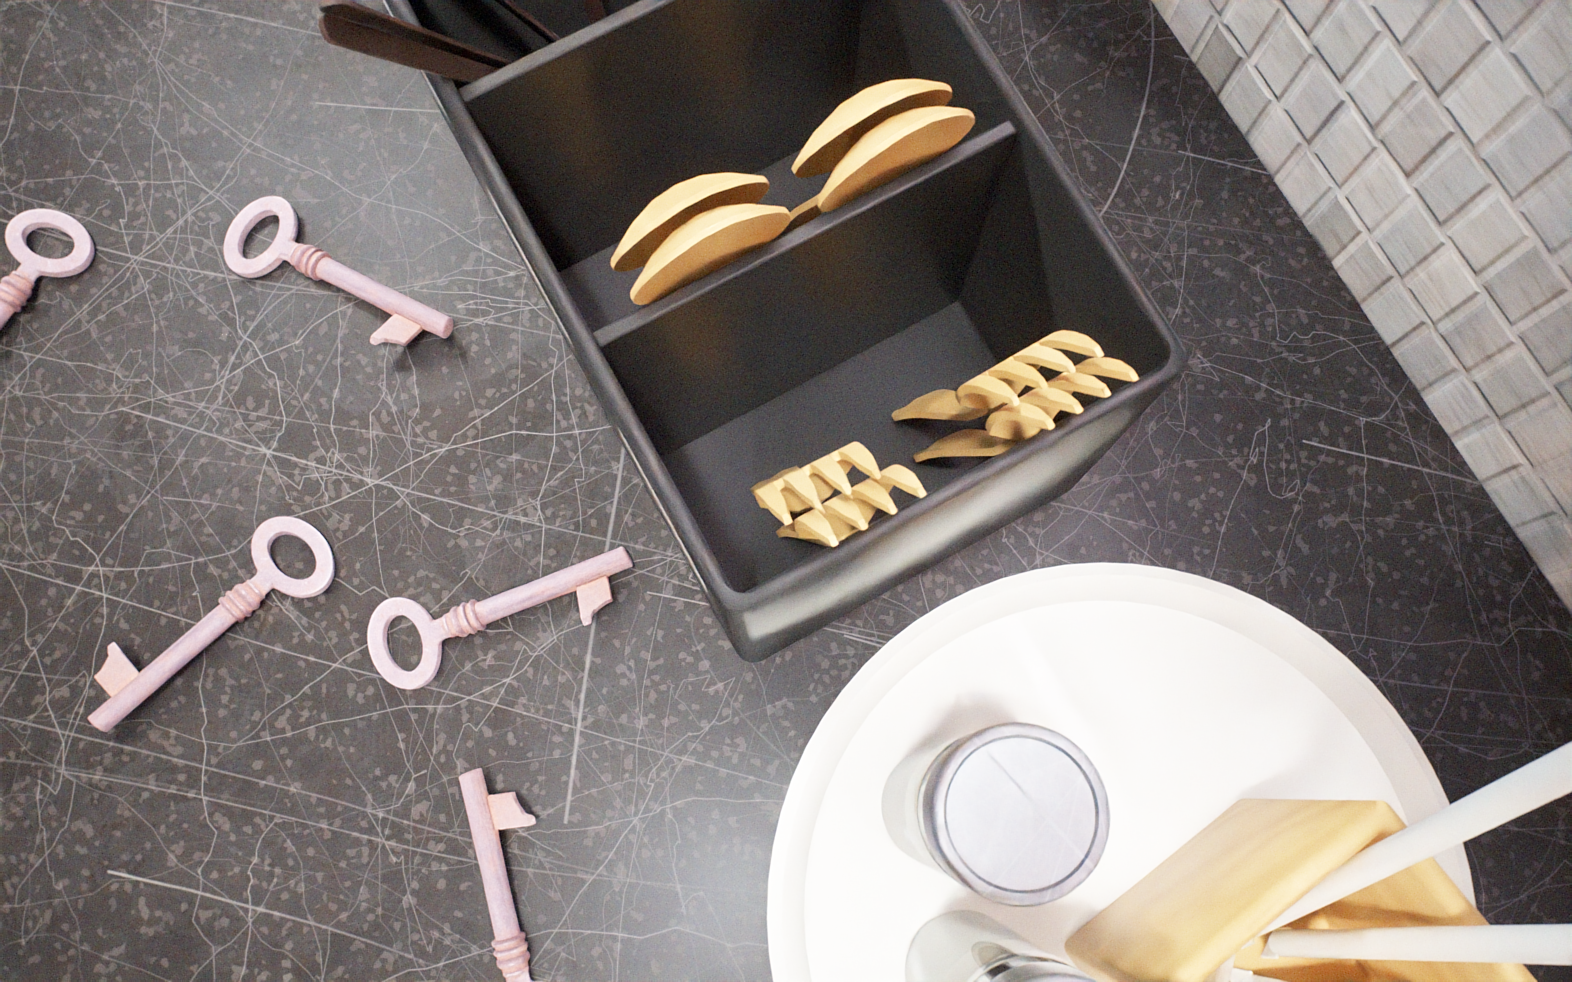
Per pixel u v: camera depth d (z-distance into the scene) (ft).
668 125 1.315
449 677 1.406
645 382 1.194
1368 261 1.451
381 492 1.449
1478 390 1.387
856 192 1.107
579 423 1.466
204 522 1.440
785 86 1.366
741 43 1.246
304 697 1.401
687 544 1.017
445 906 1.357
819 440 1.450
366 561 1.432
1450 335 1.385
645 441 1.030
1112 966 1.131
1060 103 1.552
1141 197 1.528
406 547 1.436
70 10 1.571
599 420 1.467
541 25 1.336
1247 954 1.305
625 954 1.348
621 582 1.429
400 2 1.110
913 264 1.281
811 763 1.331
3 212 1.516
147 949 1.346
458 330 1.489
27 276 1.476
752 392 1.395
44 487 1.448
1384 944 1.078
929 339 1.476
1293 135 1.462
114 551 1.433
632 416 1.035
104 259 1.504
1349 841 1.030
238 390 1.472
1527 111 1.137
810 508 1.092
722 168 1.462
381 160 1.532
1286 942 1.244
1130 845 1.345
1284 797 1.356
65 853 1.366
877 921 1.328
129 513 1.442
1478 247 1.278
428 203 1.521
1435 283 1.365
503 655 1.412
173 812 1.375
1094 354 0.935
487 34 1.452
